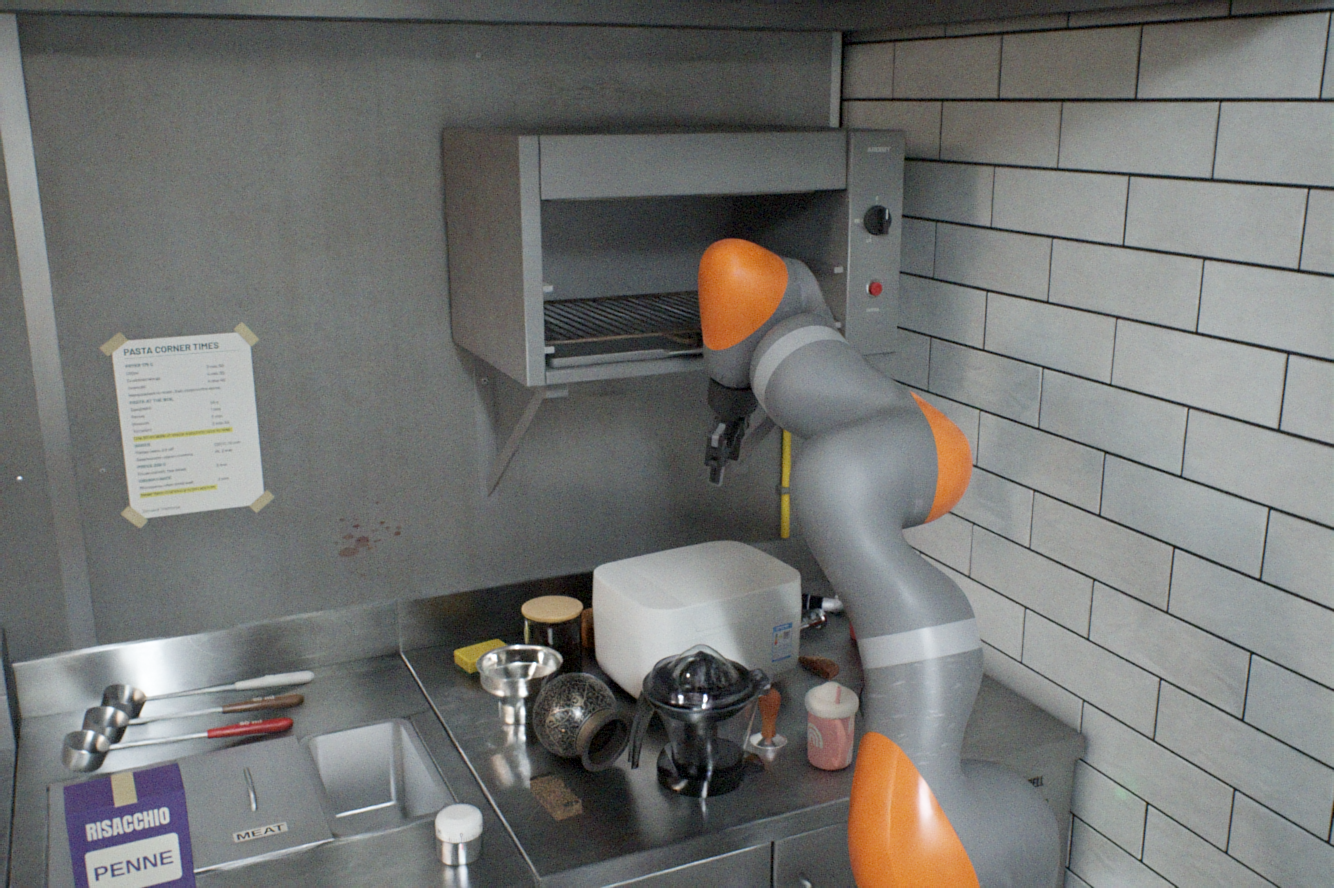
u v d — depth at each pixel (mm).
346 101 2105
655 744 2019
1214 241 1718
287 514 2223
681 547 2318
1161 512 1859
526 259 1843
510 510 2399
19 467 2026
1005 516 2183
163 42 1972
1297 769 1690
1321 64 1545
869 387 1542
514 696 2039
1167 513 1848
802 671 2274
